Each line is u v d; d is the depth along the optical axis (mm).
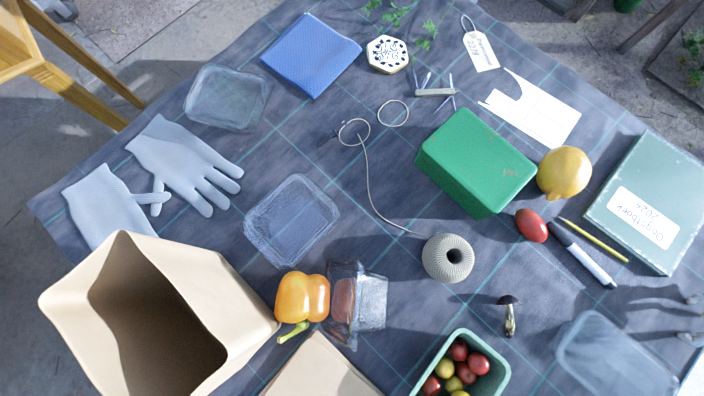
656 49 1559
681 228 527
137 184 570
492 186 493
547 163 523
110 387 280
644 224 529
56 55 1574
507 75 625
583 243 537
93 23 1621
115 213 552
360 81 624
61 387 1183
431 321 506
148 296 447
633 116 597
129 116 1481
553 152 527
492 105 607
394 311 510
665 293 515
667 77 1495
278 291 473
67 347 1219
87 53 1168
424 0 675
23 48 764
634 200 540
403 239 541
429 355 493
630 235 524
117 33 1604
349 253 535
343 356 486
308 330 504
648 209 536
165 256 336
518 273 525
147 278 415
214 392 481
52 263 1304
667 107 1475
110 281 357
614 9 1624
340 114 605
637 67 1532
